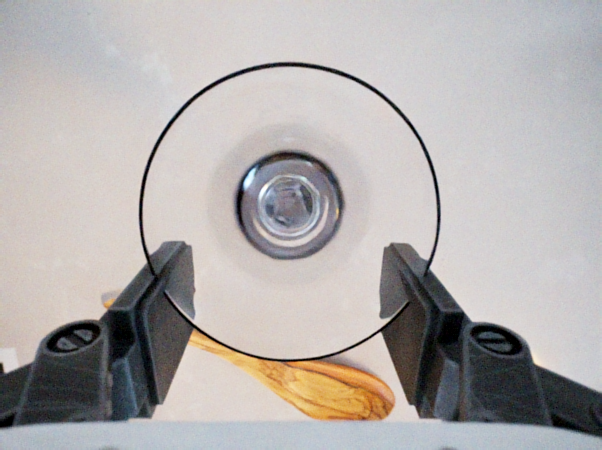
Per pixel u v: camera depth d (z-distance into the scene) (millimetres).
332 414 271
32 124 247
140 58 242
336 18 241
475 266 267
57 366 62
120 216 257
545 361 278
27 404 55
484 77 248
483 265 267
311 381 271
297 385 270
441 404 77
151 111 247
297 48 243
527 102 251
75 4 237
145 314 77
